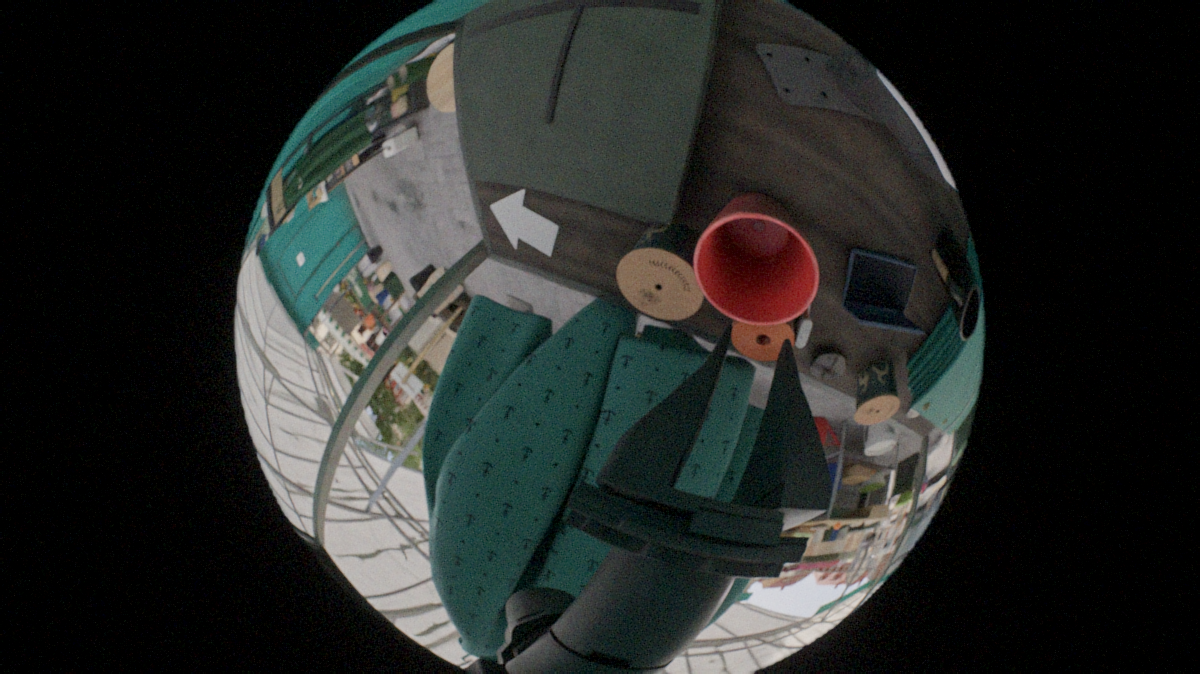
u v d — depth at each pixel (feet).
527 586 0.740
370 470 5.471
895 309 0.563
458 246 6.092
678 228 0.900
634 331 1.498
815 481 0.171
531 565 0.853
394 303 11.876
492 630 0.441
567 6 0.230
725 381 1.266
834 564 3.016
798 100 0.339
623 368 1.273
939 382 0.303
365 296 22.253
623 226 1.051
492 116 0.683
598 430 1.132
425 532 4.558
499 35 0.343
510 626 0.174
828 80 0.195
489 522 0.818
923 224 0.266
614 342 1.366
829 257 0.684
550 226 1.215
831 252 0.666
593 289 1.437
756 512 0.169
